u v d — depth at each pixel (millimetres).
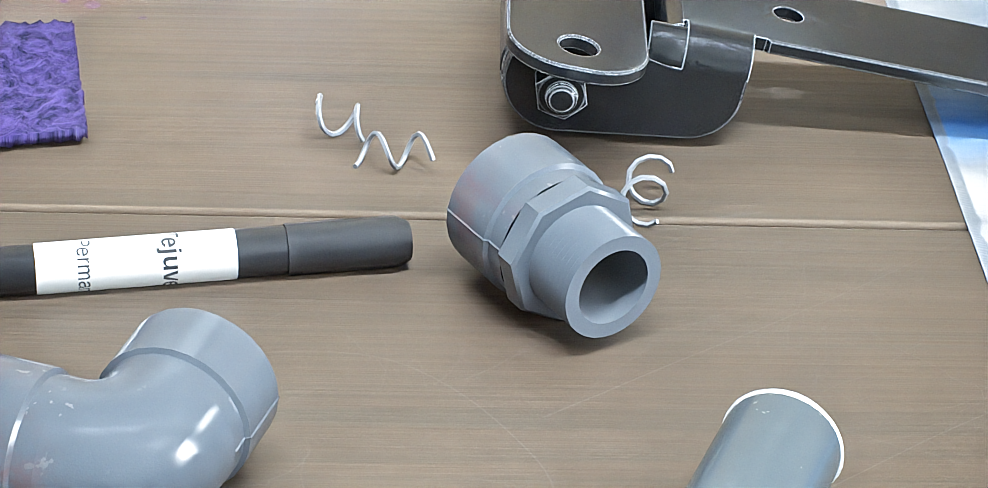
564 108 871
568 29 859
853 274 831
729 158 890
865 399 774
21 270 792
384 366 777
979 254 843
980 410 771
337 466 735
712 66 878
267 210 849
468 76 930
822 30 897
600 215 781
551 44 847
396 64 935
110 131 887
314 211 850
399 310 803
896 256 842
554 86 869
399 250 814
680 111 887
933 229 860
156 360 698
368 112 905
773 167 886
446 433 751
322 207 851
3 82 899
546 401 766
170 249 801
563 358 785
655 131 891
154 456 679
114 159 871
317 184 863
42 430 676
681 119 888
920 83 939
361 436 748
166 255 800
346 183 865
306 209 850
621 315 786
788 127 910
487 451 744
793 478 690
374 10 970
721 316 808
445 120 903
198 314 715
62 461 674
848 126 912
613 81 842
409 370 776
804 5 911
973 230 856
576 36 856
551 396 768
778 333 801
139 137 884
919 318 812
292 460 737
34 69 907
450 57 941
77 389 686
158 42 942
